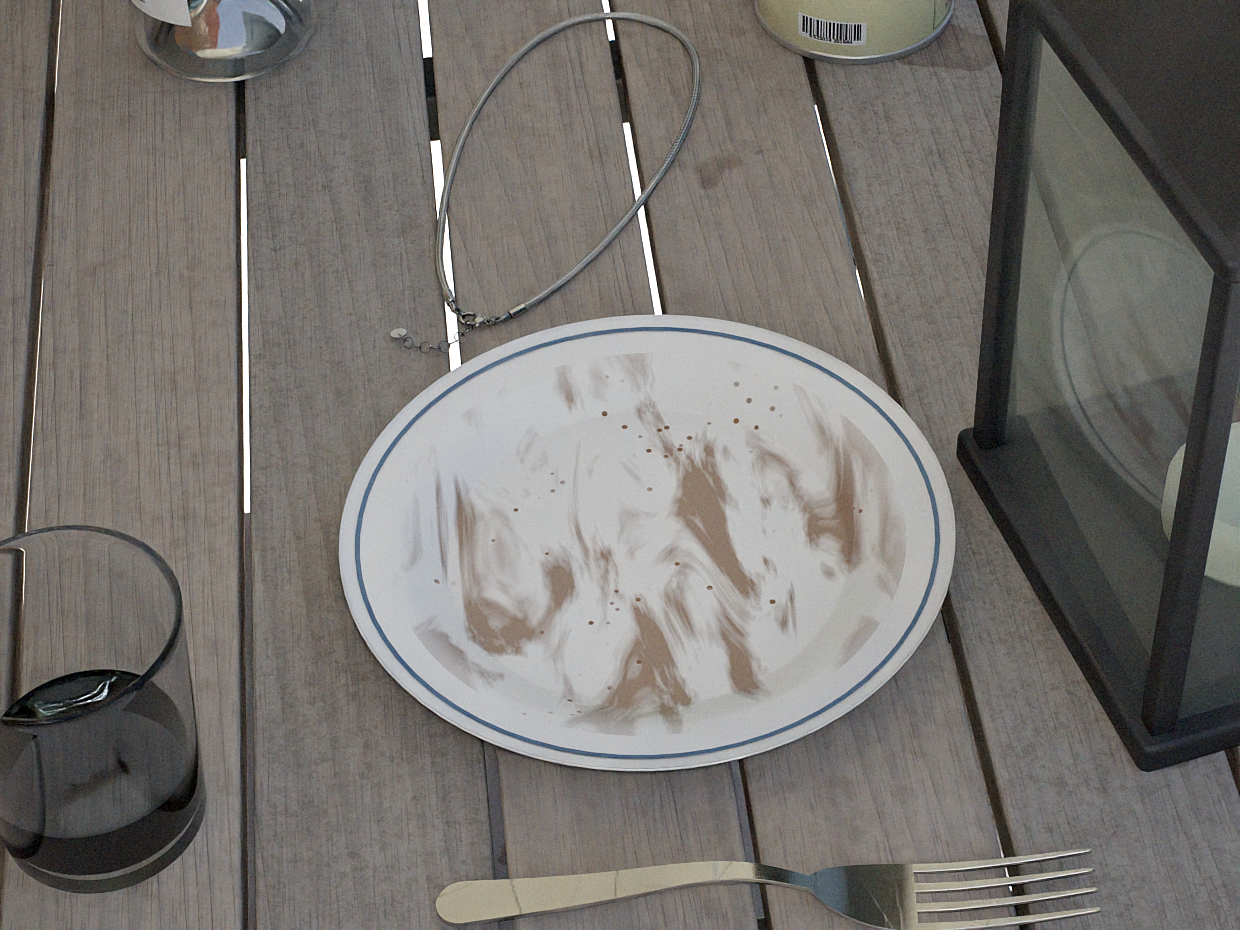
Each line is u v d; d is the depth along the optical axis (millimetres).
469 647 872
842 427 927
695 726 838
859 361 973
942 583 872
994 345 887
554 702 853
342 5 1133
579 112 1078
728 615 882
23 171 1064
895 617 865
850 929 804
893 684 868
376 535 897
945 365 970
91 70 1108
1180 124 718
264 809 842
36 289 1029
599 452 935
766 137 1063
